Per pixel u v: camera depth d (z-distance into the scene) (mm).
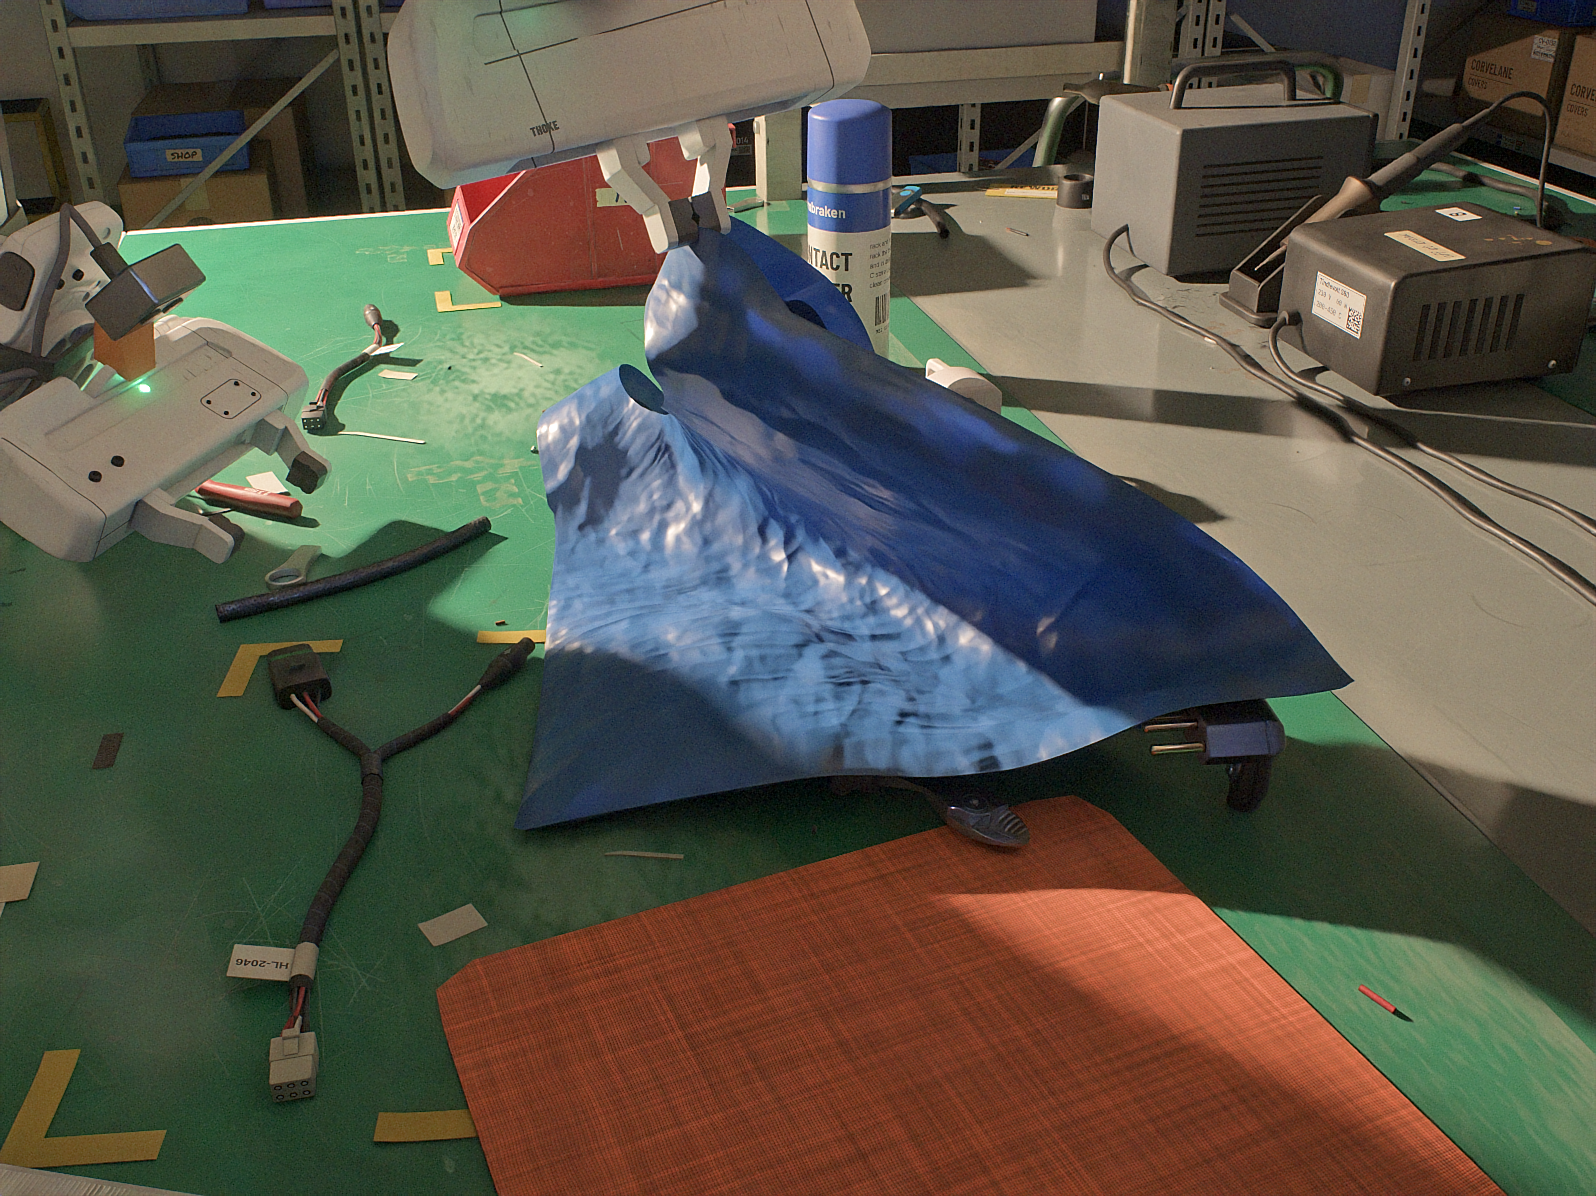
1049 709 680
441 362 1147
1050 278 1321
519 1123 498
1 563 862
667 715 656
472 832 639
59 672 757
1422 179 1613
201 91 3788
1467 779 666
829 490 723
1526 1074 515
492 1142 491
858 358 654
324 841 635
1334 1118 496
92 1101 512
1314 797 654
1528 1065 519
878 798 657
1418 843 626
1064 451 666
